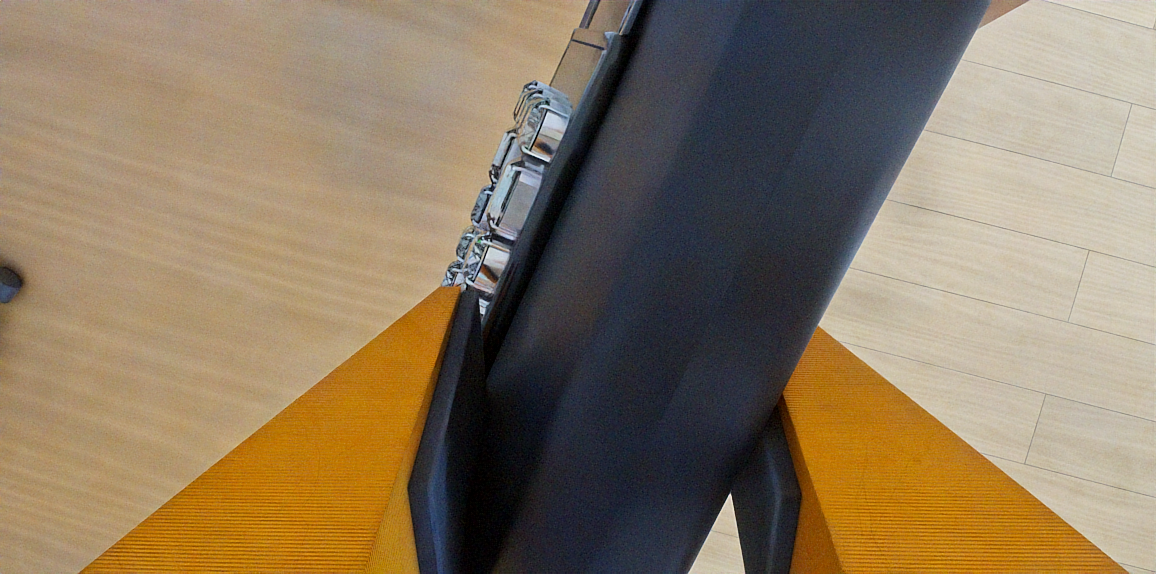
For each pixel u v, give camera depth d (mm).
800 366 83
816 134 69
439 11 390
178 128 399
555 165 107
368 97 394
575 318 82
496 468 89
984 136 1265
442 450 78
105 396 410
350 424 75
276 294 402
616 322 74
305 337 403
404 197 396
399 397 79
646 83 89
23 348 410
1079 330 1279
